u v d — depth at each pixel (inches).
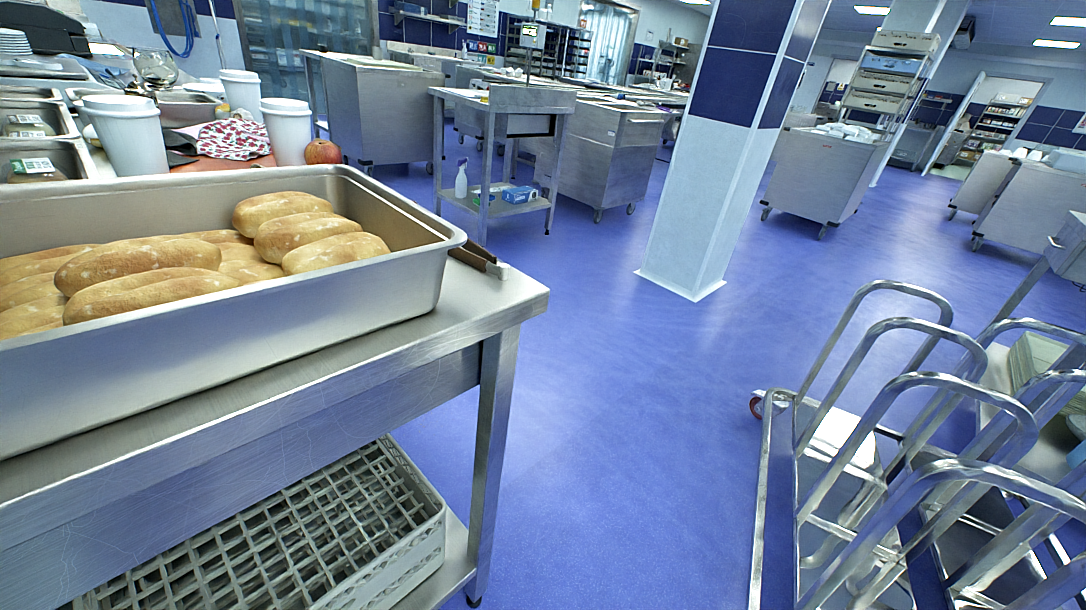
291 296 14.36
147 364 12.28
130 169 26.68
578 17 324.16
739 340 89.42
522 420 61.69
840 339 95.99
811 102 432.66
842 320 57.37
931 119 379.00
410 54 223.21
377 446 40.22
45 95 36.58
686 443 62.35
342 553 35.74
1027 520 36.68
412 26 240.61
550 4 275.50
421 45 248.84
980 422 63.94
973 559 40.57
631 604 42.68
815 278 125.86
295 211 20.73
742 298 107.11
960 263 159.82
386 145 139.87
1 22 61.07
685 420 66.46
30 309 14.06
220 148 35.86
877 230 184.63
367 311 17.02
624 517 50.77
